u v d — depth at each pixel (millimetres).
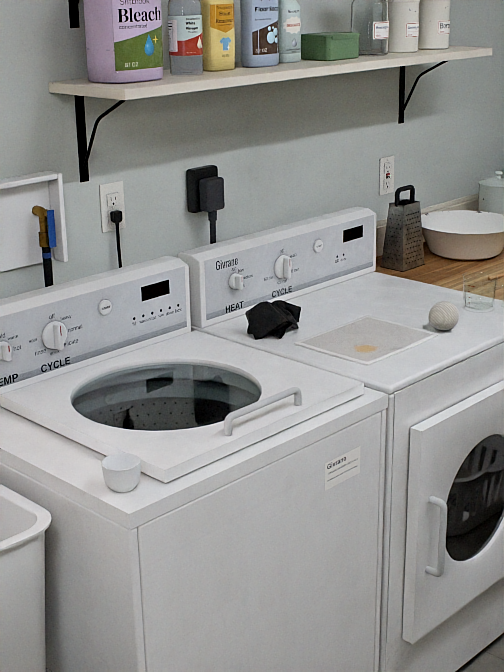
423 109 3311
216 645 1964
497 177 3474
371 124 3141
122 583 1793
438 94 3351
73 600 1923
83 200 2445
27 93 2274
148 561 1783
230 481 1890
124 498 1777
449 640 2666
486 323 2604
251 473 1929
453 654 2699
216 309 2622
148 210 2592
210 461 1890
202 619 1918
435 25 2972
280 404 2074
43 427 2057
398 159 3274
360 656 2337
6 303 2216
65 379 2219
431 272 3096
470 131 3526
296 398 2062
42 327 2253
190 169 2643
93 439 1942
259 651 2064
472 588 2621
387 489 2305
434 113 3357
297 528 2064
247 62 2534
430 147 3382
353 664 2324
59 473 1869
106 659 1894
